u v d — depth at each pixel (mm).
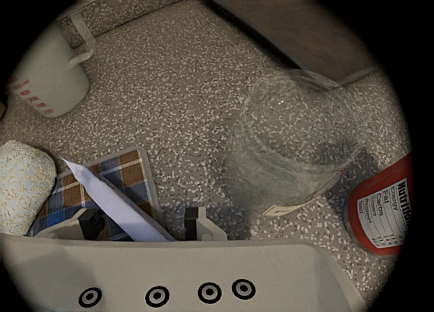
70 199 191
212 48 261
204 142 205
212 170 192
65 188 197
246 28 262
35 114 253
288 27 265
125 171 196
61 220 184
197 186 187
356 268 145
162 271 71
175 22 297
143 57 269
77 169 140
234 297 60
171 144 208
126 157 203
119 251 81
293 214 168
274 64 238
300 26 265
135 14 311
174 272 70
